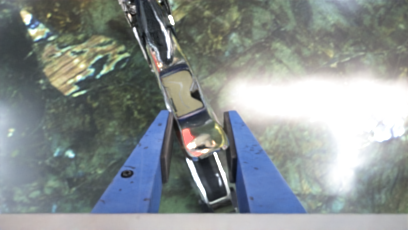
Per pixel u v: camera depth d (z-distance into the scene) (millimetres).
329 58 285
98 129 271
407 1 293
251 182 78
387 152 278
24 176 265
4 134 268
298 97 280
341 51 286
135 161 87
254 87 280
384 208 273
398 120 281
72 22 280
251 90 279
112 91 275
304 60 284
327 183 273
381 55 287
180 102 119
